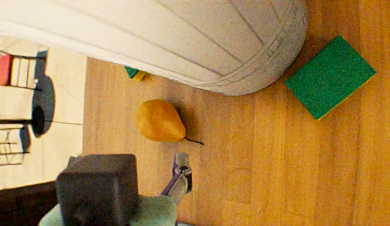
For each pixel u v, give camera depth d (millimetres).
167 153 379
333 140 254
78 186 70
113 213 72
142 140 409
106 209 71
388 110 225
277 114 288
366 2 237
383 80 228
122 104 440
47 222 78
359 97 241
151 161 397
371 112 234
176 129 331
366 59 238
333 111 255
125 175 77
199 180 345
